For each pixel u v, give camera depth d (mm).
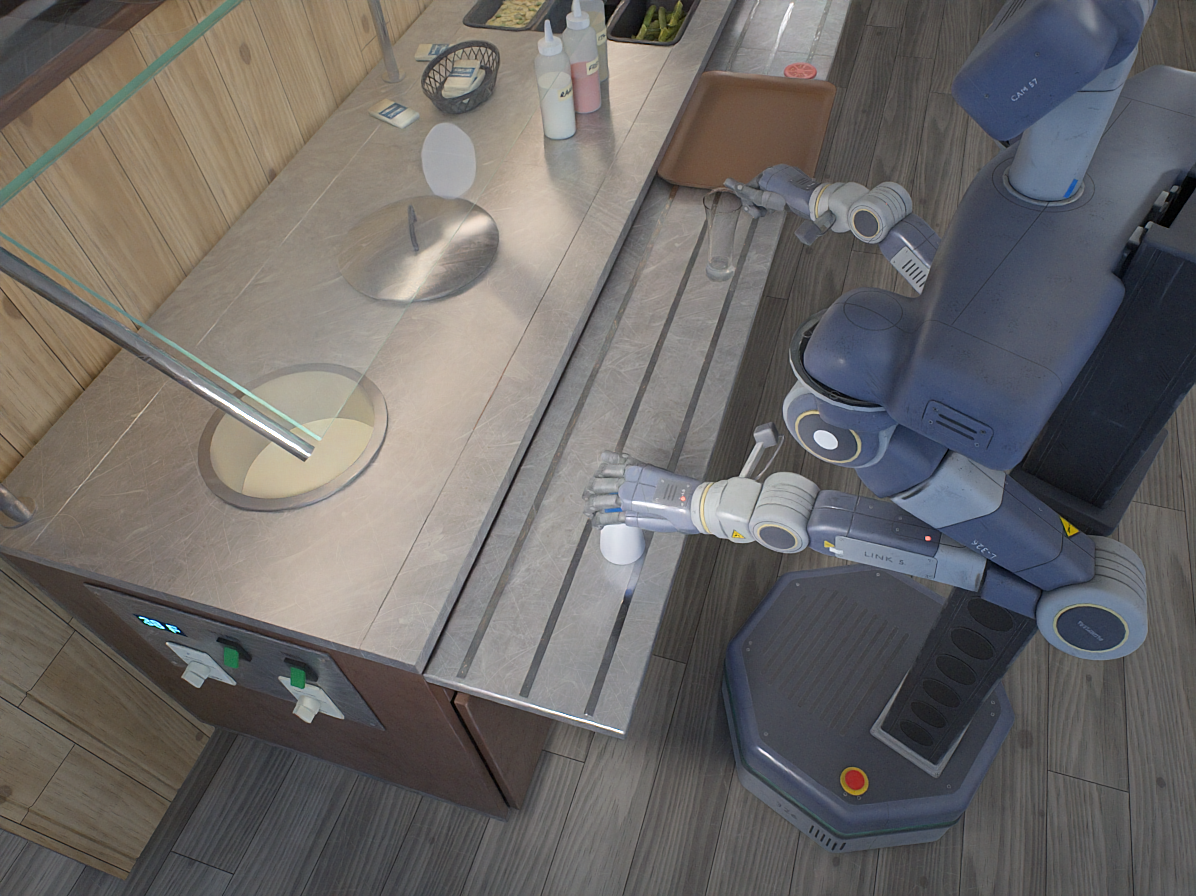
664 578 1152
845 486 2184
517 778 1557
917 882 1626
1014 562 805
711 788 1753
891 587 1729
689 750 1803
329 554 1137
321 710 1348
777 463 2241
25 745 1417
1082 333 669
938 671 1287
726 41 2006
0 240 1199
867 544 870
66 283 1312
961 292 703
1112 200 761
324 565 1127
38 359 1293
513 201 1583
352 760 1630
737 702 1620
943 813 1480
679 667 1916
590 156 1655
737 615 1984
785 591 1738
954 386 651
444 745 1328
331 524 1166
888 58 3418
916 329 706
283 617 1084
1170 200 731
